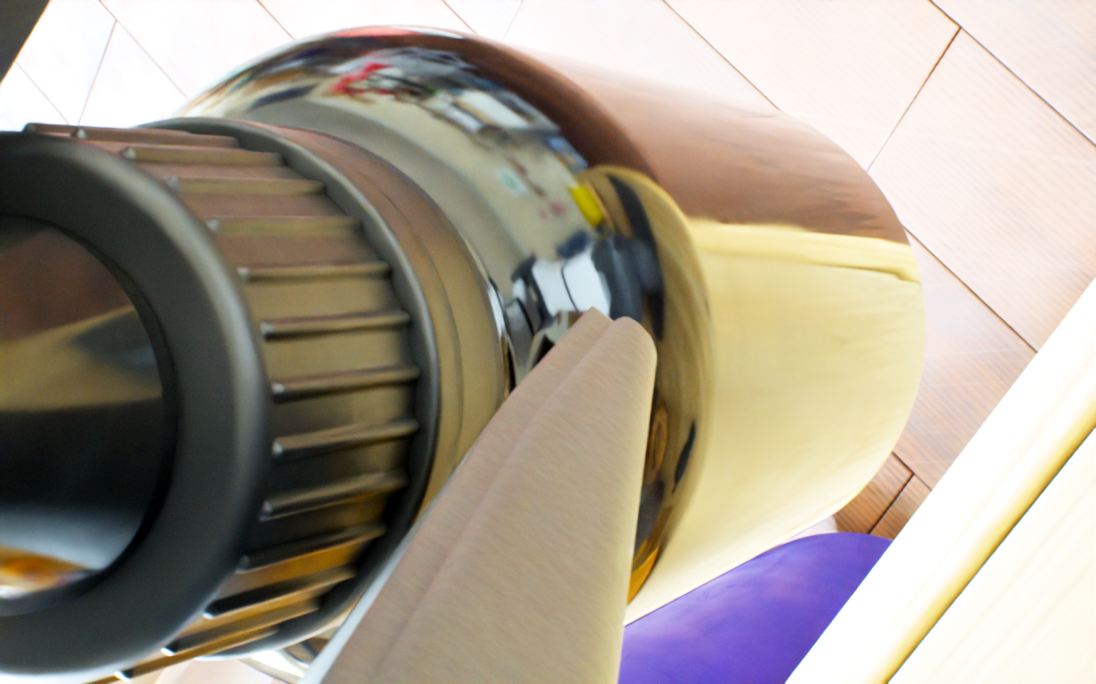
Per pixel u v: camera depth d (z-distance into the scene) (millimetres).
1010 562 278
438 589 53
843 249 127
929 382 1363
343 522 79
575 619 55
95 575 71
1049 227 1283
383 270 81
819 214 125
